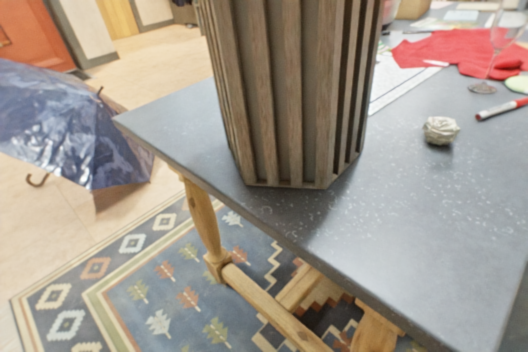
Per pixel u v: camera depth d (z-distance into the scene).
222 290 1.177
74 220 1.595
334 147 0.442
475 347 0.266
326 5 0.291
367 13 0.346
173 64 3.712
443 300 0.302
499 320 0.282
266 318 0.991
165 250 1.364
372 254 0.353
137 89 3.120
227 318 1.086
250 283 1.048
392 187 0.442
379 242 0.366
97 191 1.778
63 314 1.160
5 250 1.469
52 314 1.165
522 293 1.056
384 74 0.782
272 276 1.206
